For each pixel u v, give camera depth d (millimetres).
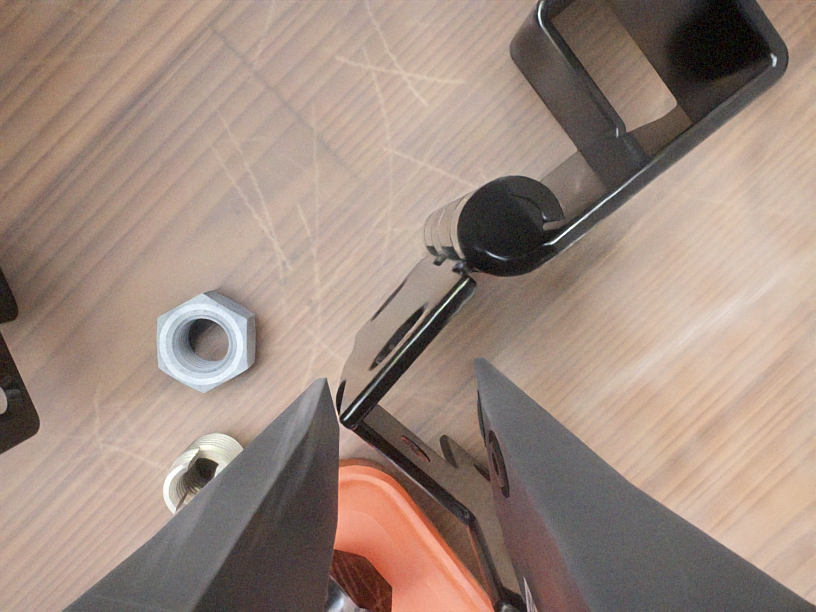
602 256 145
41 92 136
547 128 141
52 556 147
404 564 147
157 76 137
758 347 149
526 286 145
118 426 144
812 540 154
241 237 141
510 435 76
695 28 80
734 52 77
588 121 126
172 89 137
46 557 147
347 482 140
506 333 146
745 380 149
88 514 146
